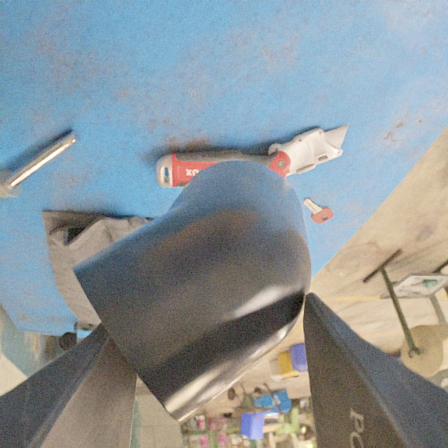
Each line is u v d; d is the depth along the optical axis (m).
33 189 0.267
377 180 0.305
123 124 0.228
